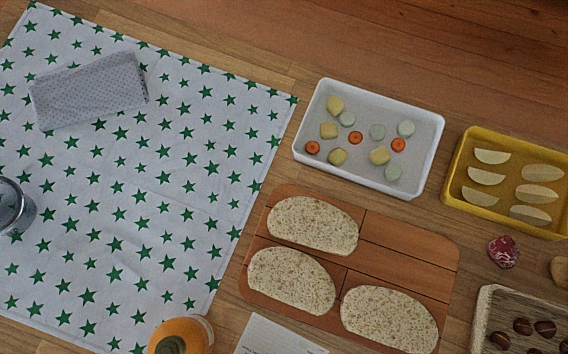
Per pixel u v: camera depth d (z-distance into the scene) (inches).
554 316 30.36
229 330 30.62
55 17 37.58
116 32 37.17
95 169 33.93
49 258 32.17
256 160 33.93
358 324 29.33
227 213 32.83
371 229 31.56
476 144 33.88
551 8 77.88
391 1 79.10
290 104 35.17
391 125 34.43
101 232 32.62
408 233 31.45
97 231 32.64
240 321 30.77
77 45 36.86
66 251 32.29
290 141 34.35
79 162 34.12
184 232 32.50
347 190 33.19
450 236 32.13
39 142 34.61
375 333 29.16
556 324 30.22
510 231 32.17
